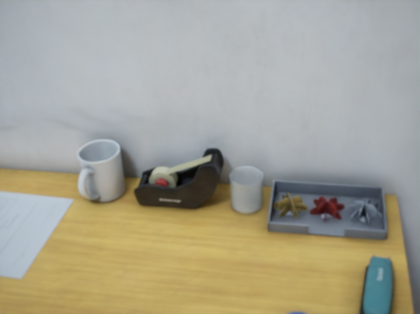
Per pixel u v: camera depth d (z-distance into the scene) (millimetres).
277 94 928
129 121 1015
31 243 934
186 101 969
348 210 960
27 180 1094
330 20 839
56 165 1109
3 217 997
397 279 823
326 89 907
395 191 997
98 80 976
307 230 914
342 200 984
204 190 957
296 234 921
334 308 784
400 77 871
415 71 860
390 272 784
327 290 814
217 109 966
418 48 838
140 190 984
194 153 1030
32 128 1066
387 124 922
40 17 925
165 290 831
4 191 1066
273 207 970
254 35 876
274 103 939
